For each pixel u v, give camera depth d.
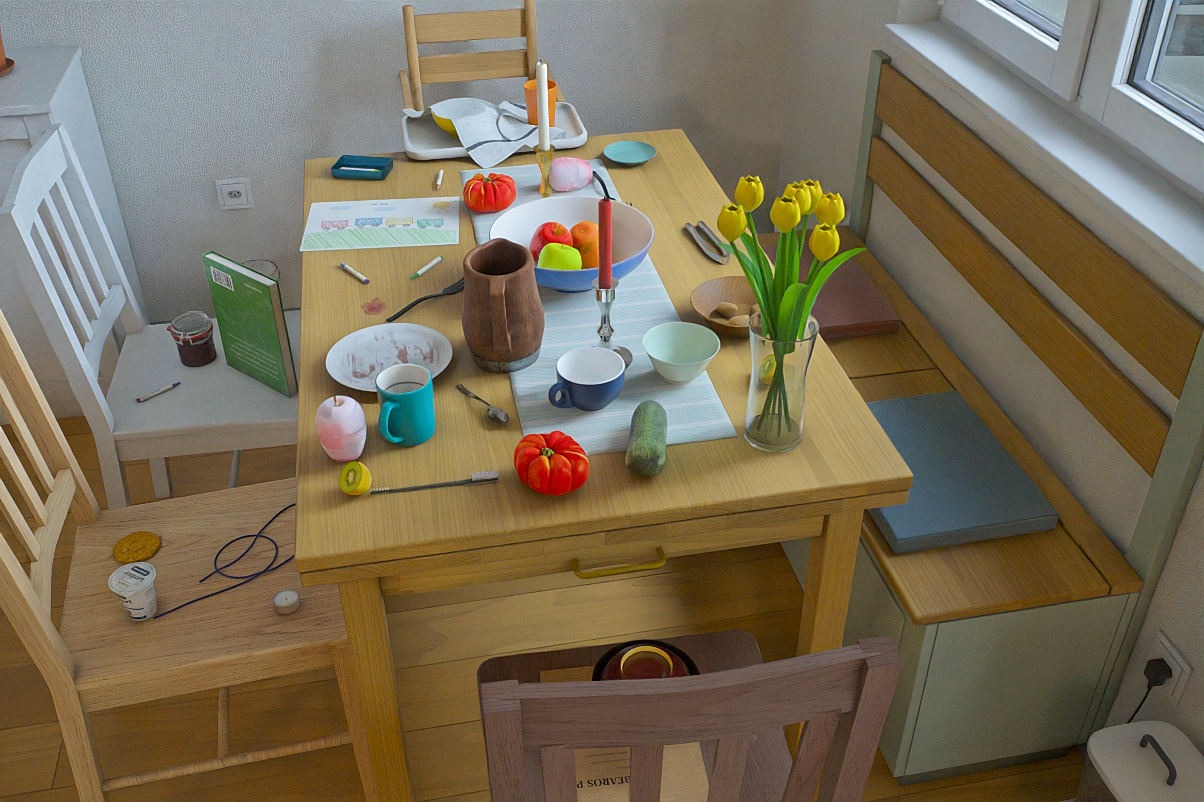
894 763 2.018
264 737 2.182
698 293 1.973
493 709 1.077
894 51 2.597
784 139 3.379
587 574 1.566
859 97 2.816
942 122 2.357
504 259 1.836
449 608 2.456
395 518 1.552
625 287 2.058
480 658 2.341
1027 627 1.867
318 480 1.618
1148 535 1.838
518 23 2.900
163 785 2.096
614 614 2.440
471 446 1.681
